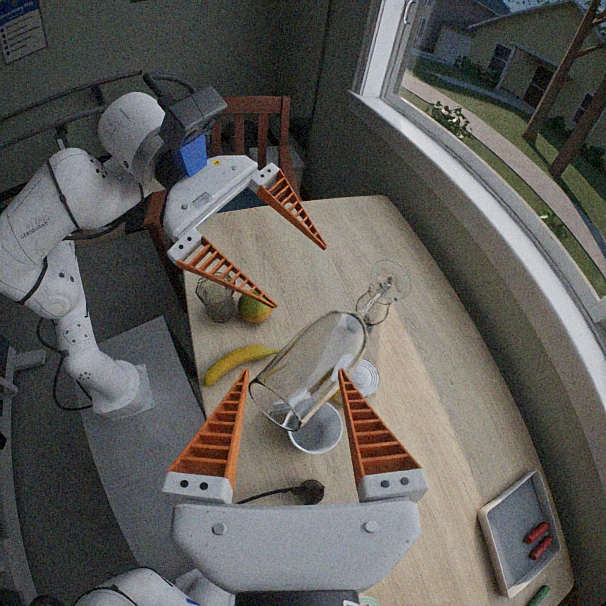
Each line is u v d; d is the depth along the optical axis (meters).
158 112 0.218
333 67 1.169
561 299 0.516
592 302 0.478
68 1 0.851
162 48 1.532
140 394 0.590
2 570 0.394
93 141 1.924
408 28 0.749
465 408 0.592
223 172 0.252
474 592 0.339
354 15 0.859
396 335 0.683
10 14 0.640
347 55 1.026
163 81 1.774
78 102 1.570
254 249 0.778
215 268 0.239
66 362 0.392
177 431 0.606
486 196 0.699
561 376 0.499
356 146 1.211
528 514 0.434
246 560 0.081
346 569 0.078
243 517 0.098
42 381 1.103
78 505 0.832
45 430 0.977
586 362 0.425
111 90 1.636
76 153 0.205
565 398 0.497
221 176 0.250
